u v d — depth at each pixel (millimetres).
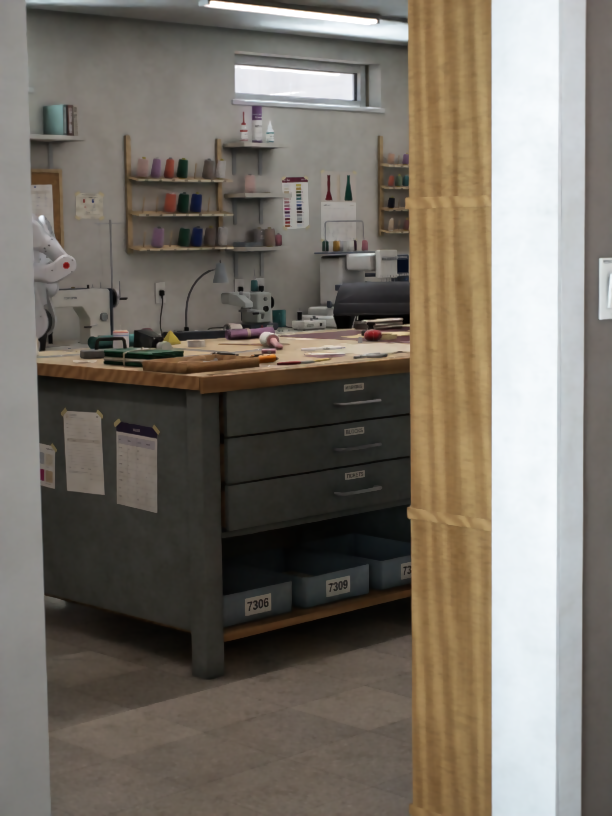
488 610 3262
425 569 3375
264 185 9403
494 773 3138
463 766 3347
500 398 3047
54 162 8377
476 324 3220
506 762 3114
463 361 3252
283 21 8854
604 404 3084
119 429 5046
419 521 3375
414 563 3396
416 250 3316
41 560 2204
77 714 4479
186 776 3959
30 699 2208
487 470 3232
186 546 4862
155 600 4993
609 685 3161
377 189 10062
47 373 5229
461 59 3189
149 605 5017
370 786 3871
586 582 3084
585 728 3116
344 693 4648
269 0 8034
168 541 4922
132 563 5060
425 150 3276
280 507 4943
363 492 5139
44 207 8337
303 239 9651
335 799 3786
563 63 2897
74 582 5291
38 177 8301
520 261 2985
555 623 3000
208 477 4756
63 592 5341
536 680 3044
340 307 7511
